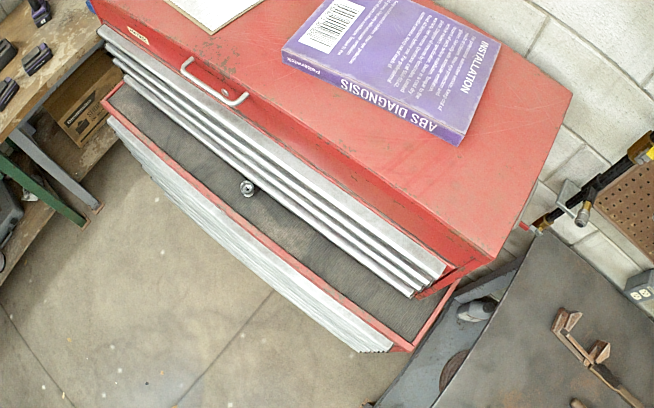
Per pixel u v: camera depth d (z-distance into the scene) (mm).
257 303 1758
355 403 1598
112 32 756
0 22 1302
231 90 608
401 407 1398
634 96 524
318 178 633
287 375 1641
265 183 829
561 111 551
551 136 533
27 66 1121
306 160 639
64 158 1768
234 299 1761
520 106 550
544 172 848
